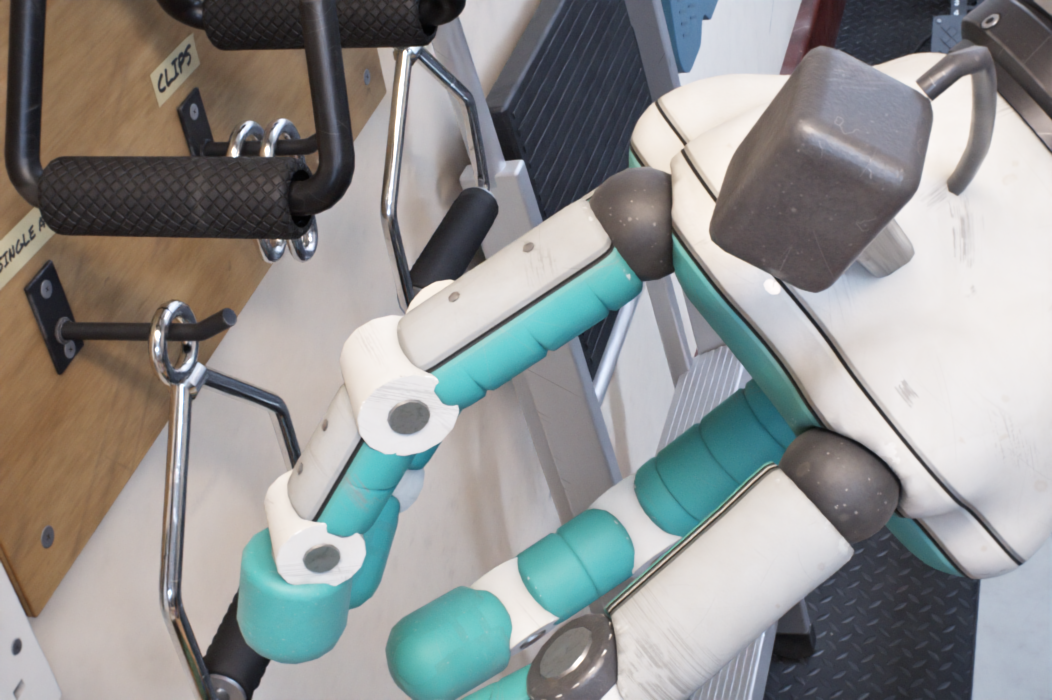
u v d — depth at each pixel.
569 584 0.348
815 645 1.958
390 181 0.911
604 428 1.271
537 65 1.223
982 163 0.261
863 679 1.907
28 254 0.677
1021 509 0.272
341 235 1.027
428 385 0.271
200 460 0.865
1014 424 0.256
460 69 1.088
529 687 0.259
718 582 0.251
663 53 1.494
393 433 0.276
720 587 0.251
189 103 0.794
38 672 0.657
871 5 3.276
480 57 1.265
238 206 0.574
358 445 0.277
